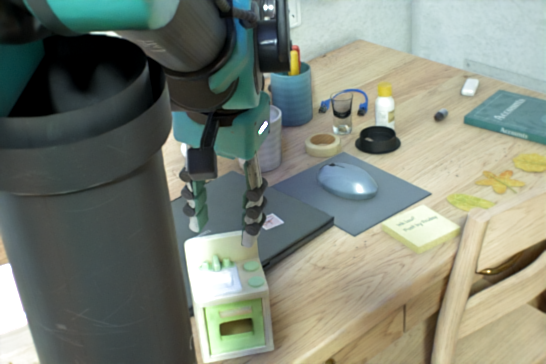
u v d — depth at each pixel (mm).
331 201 1265
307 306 1059
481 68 1857
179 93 605
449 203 1243
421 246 1135
